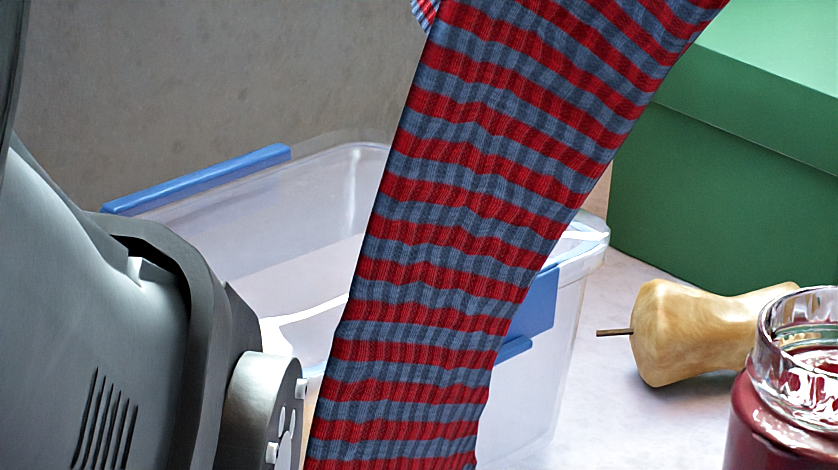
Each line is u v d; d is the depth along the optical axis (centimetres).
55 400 32.5
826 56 83.5
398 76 89.8
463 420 58.7
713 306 79.1
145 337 37.6
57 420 32.8
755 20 86.3
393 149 52.9
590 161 55.5
